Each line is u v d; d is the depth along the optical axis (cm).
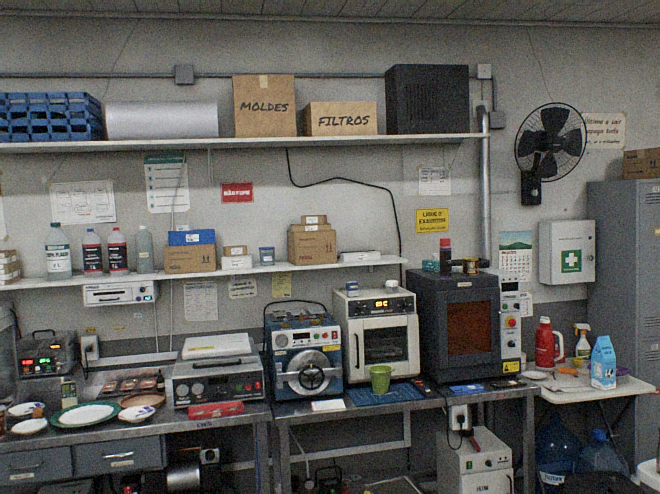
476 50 308.9
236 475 300.2
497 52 311.4
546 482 303.0
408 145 305.3
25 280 263.1
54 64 267.1
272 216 293.4
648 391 276.2
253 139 259.0
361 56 296.3
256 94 262.6
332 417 241.4
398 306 271.4
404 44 300.5
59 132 250.4
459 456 268.7
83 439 221.4
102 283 256.0
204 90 281.7
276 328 257.1
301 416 238.6
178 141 252.4
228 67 283.2
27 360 254.0
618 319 308.6
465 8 285.5
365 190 302.4
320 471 309.6
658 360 300.5
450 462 279.8
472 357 266.7
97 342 277.4
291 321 270.3
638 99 331.4
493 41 310.4
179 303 287.3
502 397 257.0
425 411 319.4
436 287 262.4
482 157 307.4
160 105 257.5
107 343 281.7
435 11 288.5
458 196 313.4
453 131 285.6
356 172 300.6
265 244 293.8
